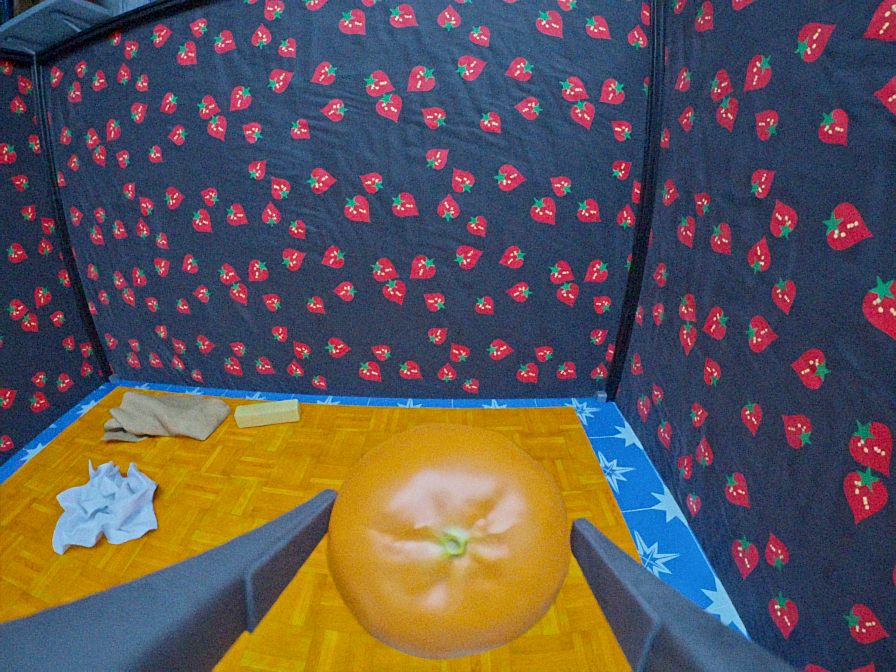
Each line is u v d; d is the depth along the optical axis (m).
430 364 0.669
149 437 0.541
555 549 0.069
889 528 0.143
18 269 0.457
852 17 0.145
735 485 0.325
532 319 0.629
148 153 0.505
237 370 0.686
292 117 0.494
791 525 0.236
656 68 0.431
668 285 0.494
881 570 0.140
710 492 0.367
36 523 0.327
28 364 0.484
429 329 0.640
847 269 0.201
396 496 0.070
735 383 0.345
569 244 0.573
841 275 0.207
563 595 0.333
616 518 0.424
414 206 0.554
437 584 0.063
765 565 0.255
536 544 0.066
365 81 0.474
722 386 0.368
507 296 0.612
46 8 0.482
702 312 0.412
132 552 0.334
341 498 0.079
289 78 0.468
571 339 0.644
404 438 0.088
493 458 0.077
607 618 0.056
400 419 0.638
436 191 0.544
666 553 0.365
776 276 0.284
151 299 0.623
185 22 0.415
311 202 0.551
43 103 0.437
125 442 0.519
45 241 0.515
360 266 0.595
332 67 0.463
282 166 0.526
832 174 0.204
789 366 0.267
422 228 0.568
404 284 0.607
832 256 0.215
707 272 0.399
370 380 0.686
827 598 0.177
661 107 0.456
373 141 0.512
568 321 0.629
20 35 0.531
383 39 0.447
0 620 0.199
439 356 0.662
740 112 0.302
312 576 0.353
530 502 0.071
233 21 0.422
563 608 0.318
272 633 0.283
